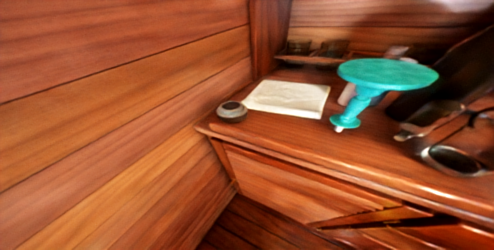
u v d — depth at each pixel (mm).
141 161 291
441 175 232
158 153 317
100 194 253
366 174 222
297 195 454
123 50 194
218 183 682
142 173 306
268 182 487
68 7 145
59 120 174
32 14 132
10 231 181
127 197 301
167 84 266
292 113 360
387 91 328
